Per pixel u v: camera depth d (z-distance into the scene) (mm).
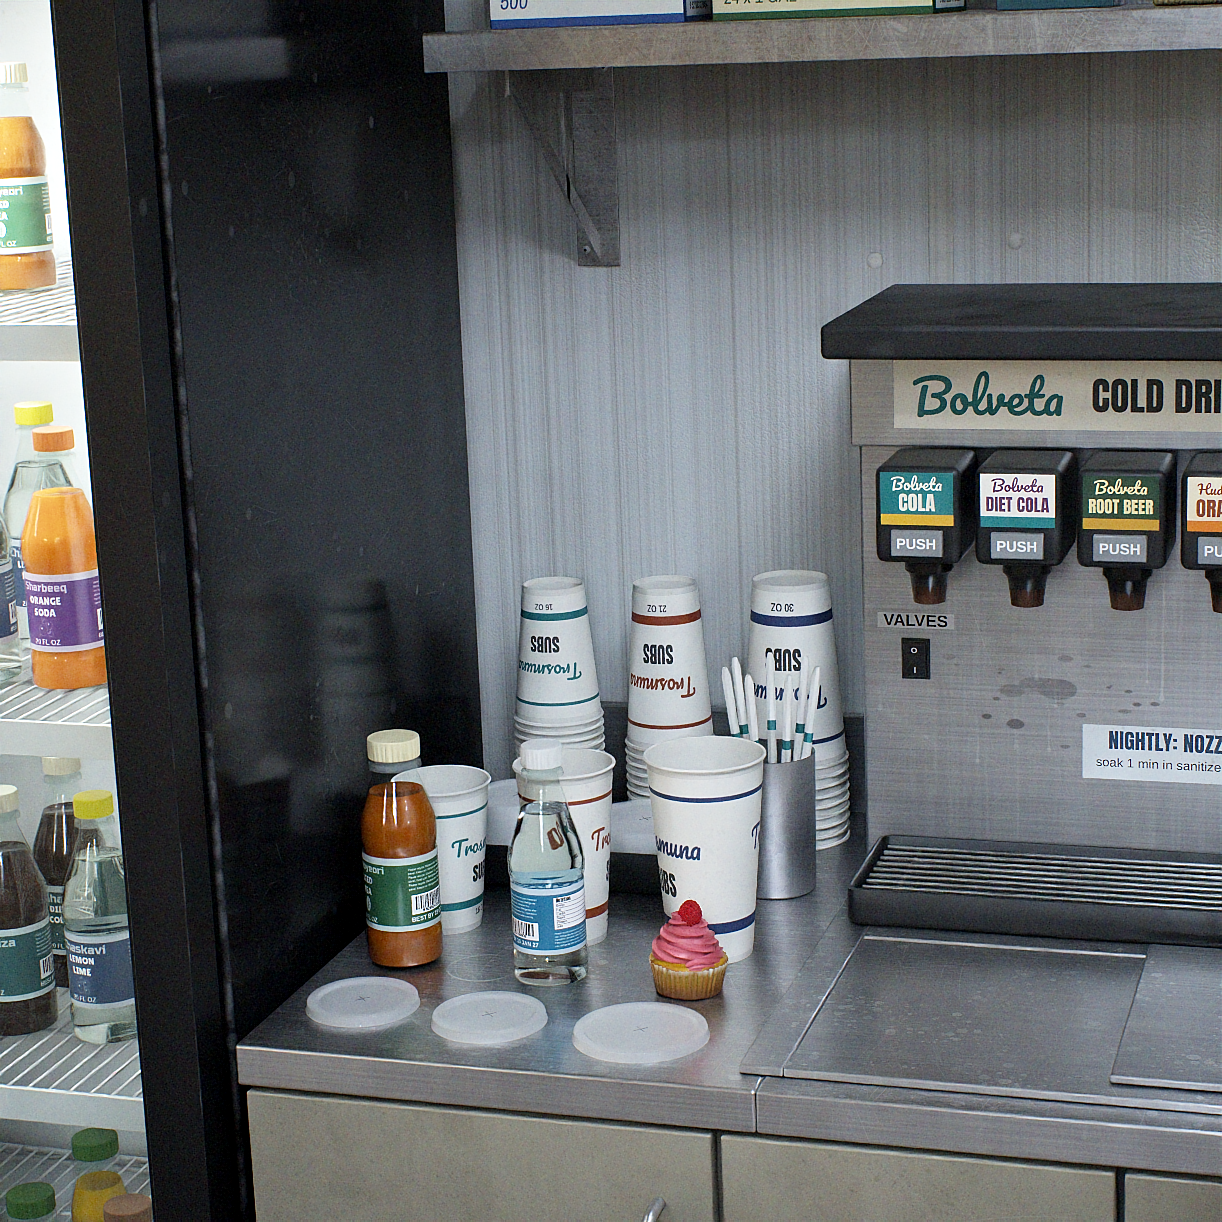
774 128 2514
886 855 2426
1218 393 2215
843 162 2502
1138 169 2422
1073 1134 1909
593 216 2584
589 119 2562
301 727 2273
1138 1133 1894
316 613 2296
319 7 2262
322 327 2289
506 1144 2052
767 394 2577
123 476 2000
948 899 2260
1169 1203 1899
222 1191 2152
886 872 2413
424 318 2518
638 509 2644
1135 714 2336
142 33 1957
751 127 2520
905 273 2509
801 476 2585
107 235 1957
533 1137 2043
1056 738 2362
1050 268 2467
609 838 2288
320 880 2323
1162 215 2425
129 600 2023
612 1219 2039
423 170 2504
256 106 2148
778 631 2482
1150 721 2333
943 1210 1954
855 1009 2111
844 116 2491
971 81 2449
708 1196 2009
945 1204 1952
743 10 2291
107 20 1918
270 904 2223
